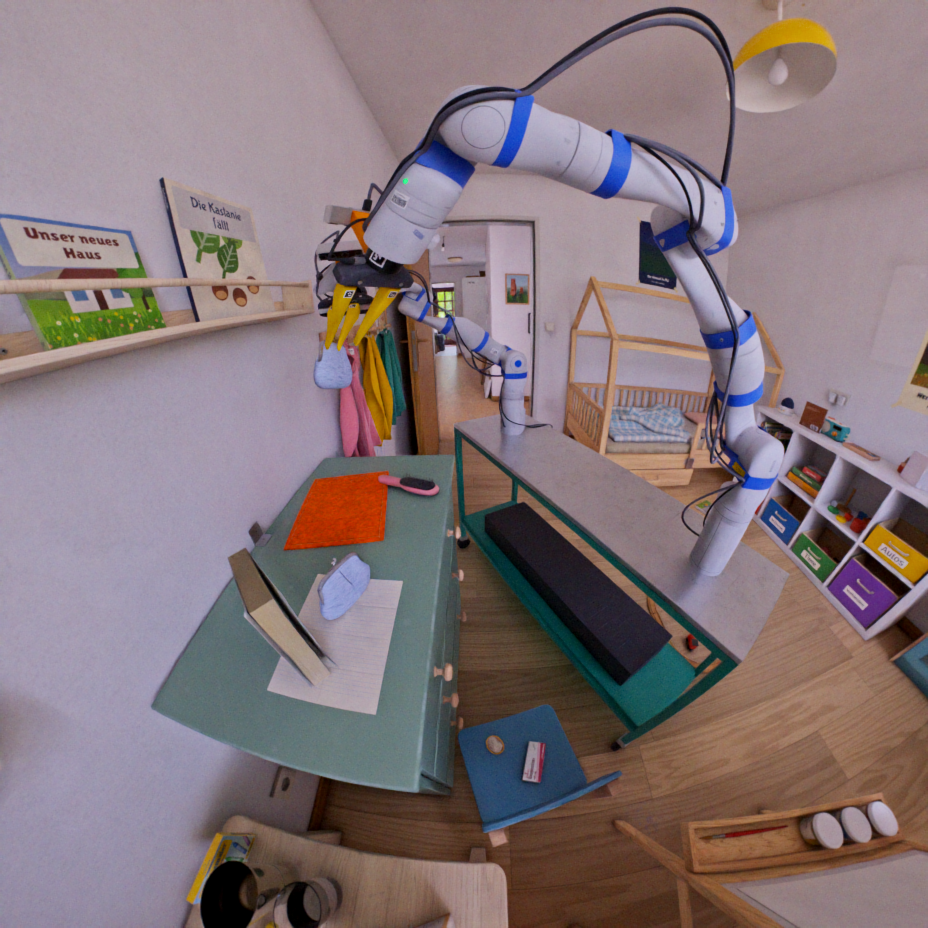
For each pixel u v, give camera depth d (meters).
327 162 0.671
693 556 0.558
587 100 0.787
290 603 0.436
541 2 0.352
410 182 0.209
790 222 1.129
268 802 0.369
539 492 0.860
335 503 0.694
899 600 0.600
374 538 0.587
